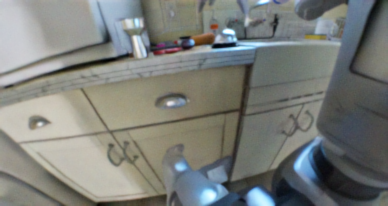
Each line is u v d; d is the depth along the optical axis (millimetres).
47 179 389
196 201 81
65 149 340
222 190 96
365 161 69
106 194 563
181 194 94
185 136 407
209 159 516
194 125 375
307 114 429
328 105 87
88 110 283
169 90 295
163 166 166
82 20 200
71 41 213
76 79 218
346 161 100
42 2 160
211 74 292
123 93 277
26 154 329
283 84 336
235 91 332
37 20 173
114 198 585
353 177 89
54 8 173
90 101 276
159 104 293
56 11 177
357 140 70
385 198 449
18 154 299
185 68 250
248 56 259
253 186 196
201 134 415
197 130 401
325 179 116
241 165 569
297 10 201
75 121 292
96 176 458
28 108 242
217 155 509
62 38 206
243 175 648
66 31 201
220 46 278
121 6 327
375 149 58
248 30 747
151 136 369
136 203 673
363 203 85
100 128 319
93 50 265
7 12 150
